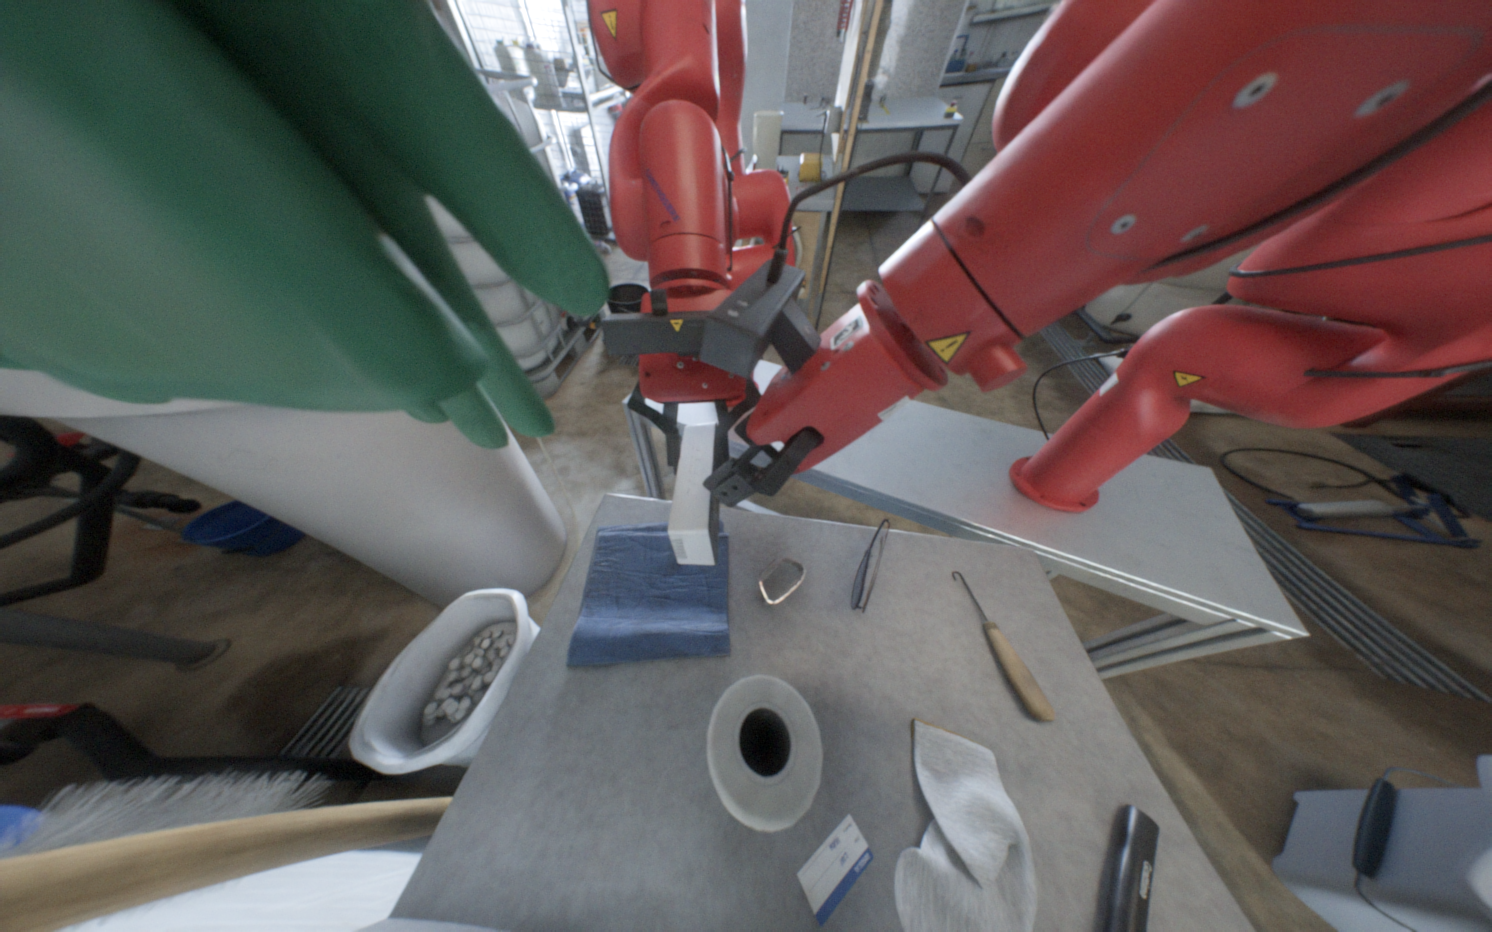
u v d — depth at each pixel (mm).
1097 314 2617
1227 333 487
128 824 321
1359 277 410
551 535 1379
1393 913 891
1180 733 1159
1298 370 457
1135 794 393
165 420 655
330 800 1066
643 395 348
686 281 328
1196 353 498
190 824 354
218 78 82
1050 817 378
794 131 3434
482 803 381
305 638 1321
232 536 1405
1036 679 448
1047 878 356
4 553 1568
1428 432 1926
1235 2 125
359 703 1201
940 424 836
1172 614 661
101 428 670
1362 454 1847
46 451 979
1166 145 132
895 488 716
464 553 1083
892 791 382
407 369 111
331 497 820
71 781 1148
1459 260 385
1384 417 1905
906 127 3323
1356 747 1179
